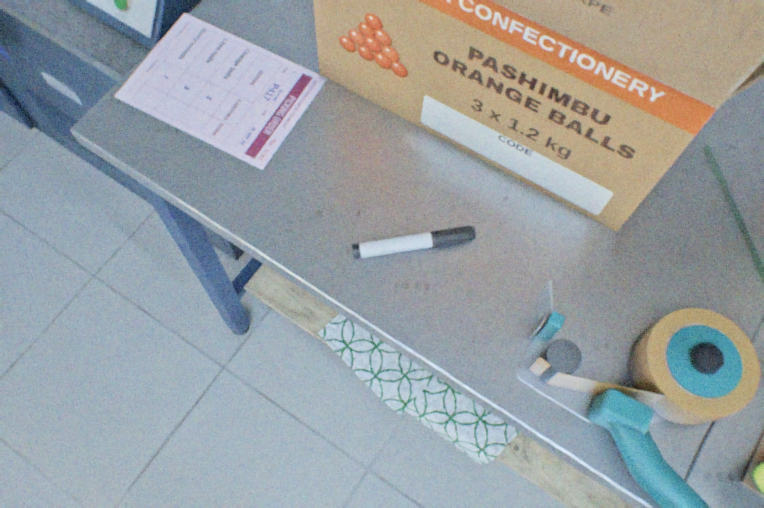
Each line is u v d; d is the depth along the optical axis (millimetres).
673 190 782
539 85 636
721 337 659
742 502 652
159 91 822
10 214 1698
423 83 734
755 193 782
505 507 1451
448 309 722
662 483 616
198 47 848
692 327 662
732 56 467
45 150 1770
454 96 722
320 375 1554
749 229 764
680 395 638
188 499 1448
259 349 1575
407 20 665
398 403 1325
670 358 650
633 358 688
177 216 1011
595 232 760
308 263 740
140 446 1488
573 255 748
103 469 1469
